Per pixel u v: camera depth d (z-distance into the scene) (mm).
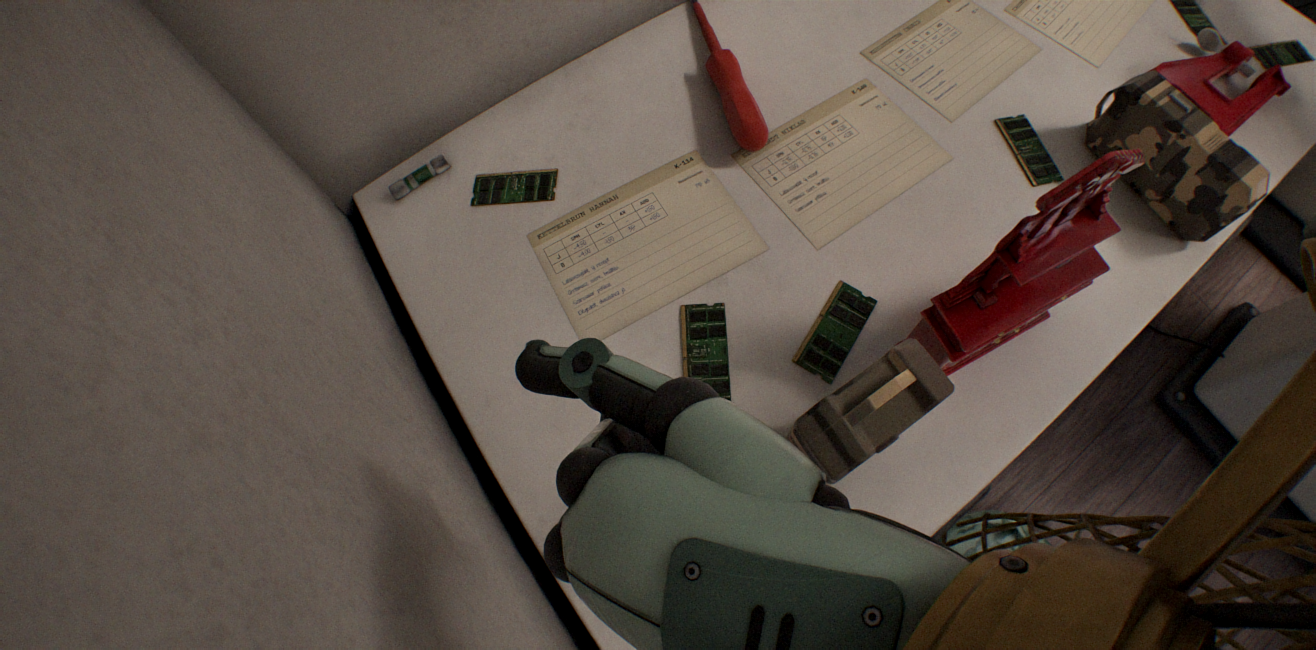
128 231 157
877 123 445
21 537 79
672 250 413
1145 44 468
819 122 449
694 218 422
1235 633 596
